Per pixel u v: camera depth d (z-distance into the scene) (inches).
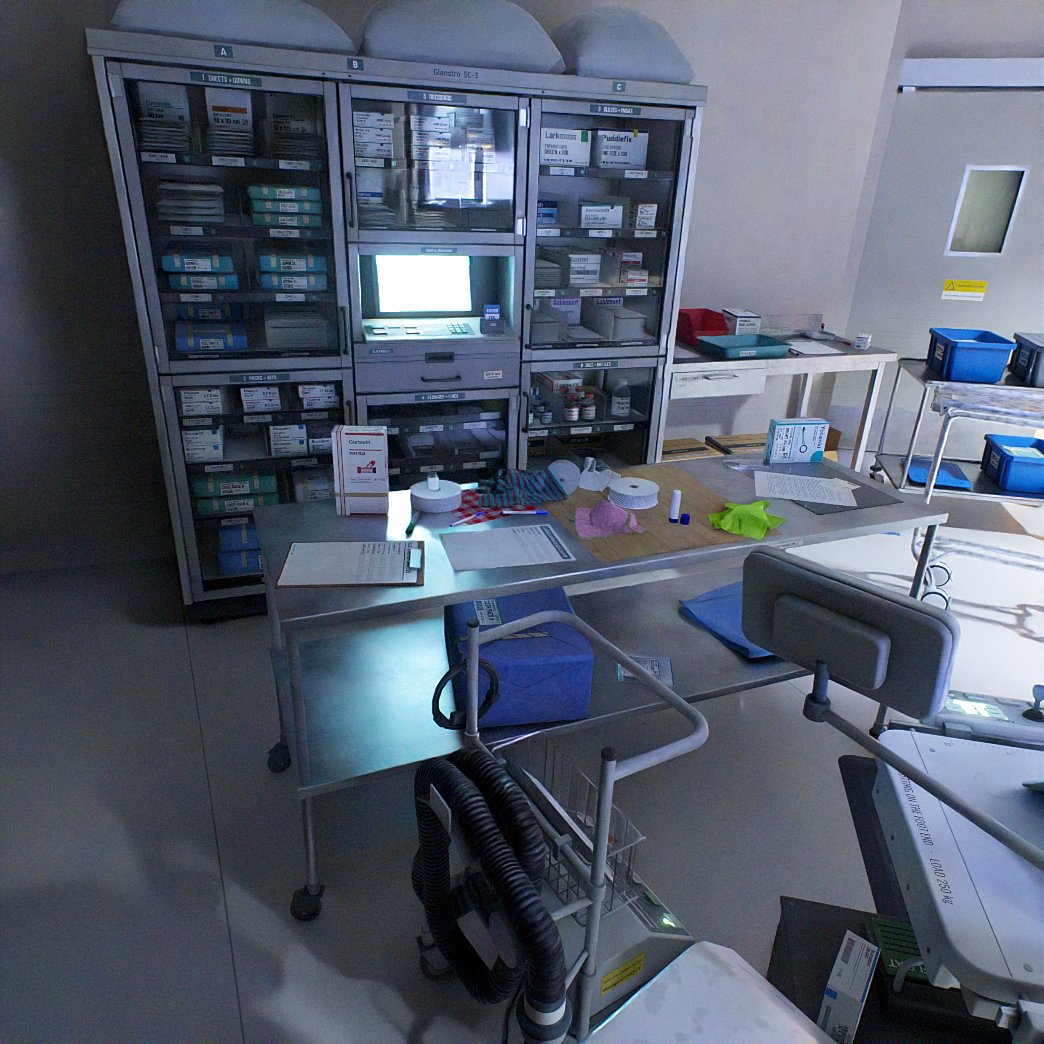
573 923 58.57
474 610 83.26
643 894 64.16
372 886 80.84
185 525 114.97
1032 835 49.55
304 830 72.25
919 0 179.26
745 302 164.54
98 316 126.51
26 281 121.63
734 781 96.83
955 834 49.26
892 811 52.65
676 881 82.93
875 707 111.72
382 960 73.59
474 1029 68.21
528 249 115.57
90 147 117.71
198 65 93.73
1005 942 42.58
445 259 118.70
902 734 57.78
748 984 31.85
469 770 54.78
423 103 103.70
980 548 137.46
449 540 76.91
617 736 103.49
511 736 77.20
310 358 111.45
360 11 122.07
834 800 94.72
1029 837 49.38
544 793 59.07
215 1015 68.63
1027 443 175.34
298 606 64.56
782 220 159.88
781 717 108.66
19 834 85.67
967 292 197.00
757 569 46.07
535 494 88.15
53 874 81.16
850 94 154.08
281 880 81.16
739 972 32.43
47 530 136.78
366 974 72.31
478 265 124.64
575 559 74.25
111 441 134.43
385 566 71.14
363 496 80.65
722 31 141.28
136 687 109.17
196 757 97.02
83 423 131.93
